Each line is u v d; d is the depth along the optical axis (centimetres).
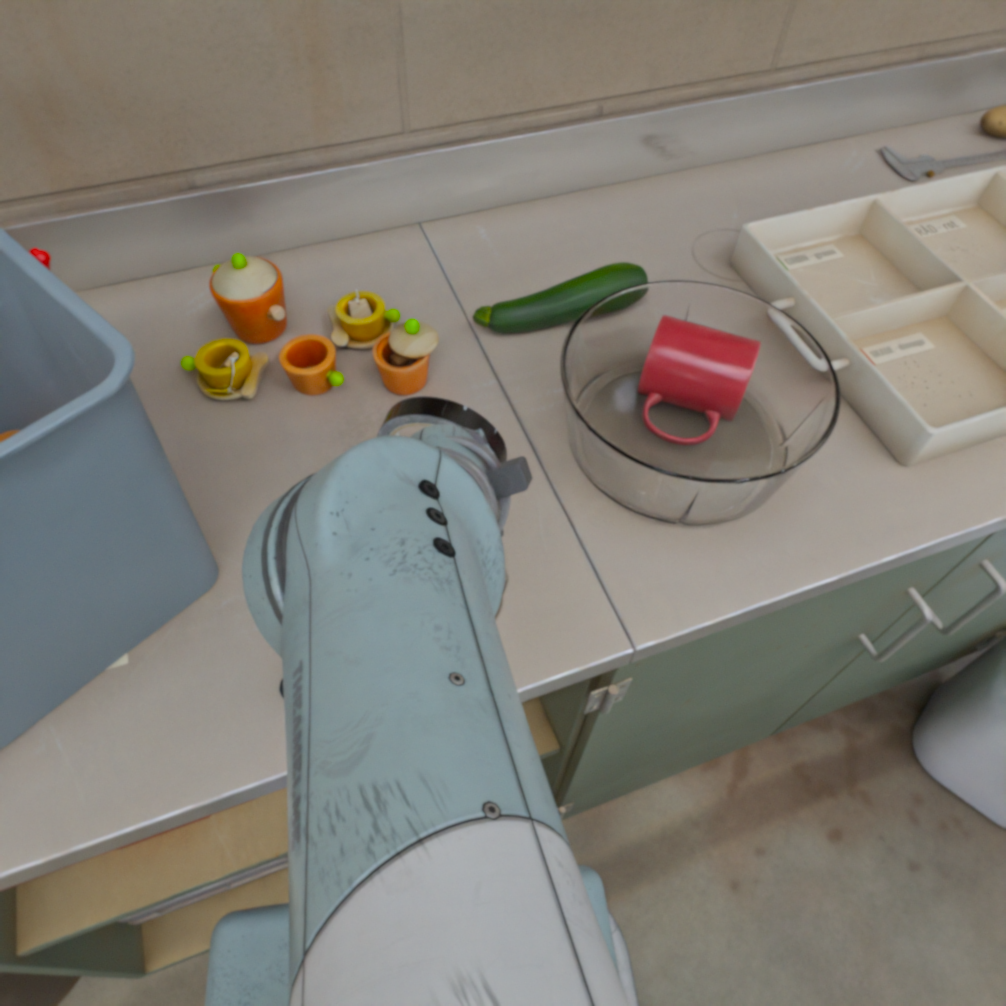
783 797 140.1
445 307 83.0
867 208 89.1
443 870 13.4
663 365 68.7
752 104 95.4
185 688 57.2
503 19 78.3
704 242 91.0
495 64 81.8
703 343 68.0
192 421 72.6
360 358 78.1
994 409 68.8
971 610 87.8
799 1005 121.4
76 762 53.9
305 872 14.6
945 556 76.6
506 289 85.0
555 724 95.2
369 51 76.1
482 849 13.8
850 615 82.4
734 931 127.3
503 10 77.6
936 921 128.9
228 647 59.2
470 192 90.9
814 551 65.7
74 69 68.2
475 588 21.4
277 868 110.2
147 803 52.4
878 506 68.7
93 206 78.5
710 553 65.4
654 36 85.8
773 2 87.8
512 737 16.9
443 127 85.5
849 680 117.3
